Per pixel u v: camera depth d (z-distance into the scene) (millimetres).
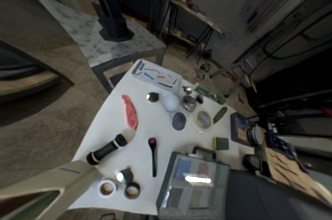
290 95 1318
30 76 562
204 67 1637
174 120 291
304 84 1185
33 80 558
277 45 1233
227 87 1887
